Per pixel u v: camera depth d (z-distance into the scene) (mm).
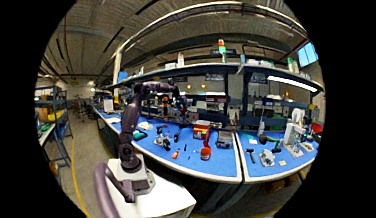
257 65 456
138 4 1212
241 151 443
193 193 684
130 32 2714
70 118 2075
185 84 4806
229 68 600
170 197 276
